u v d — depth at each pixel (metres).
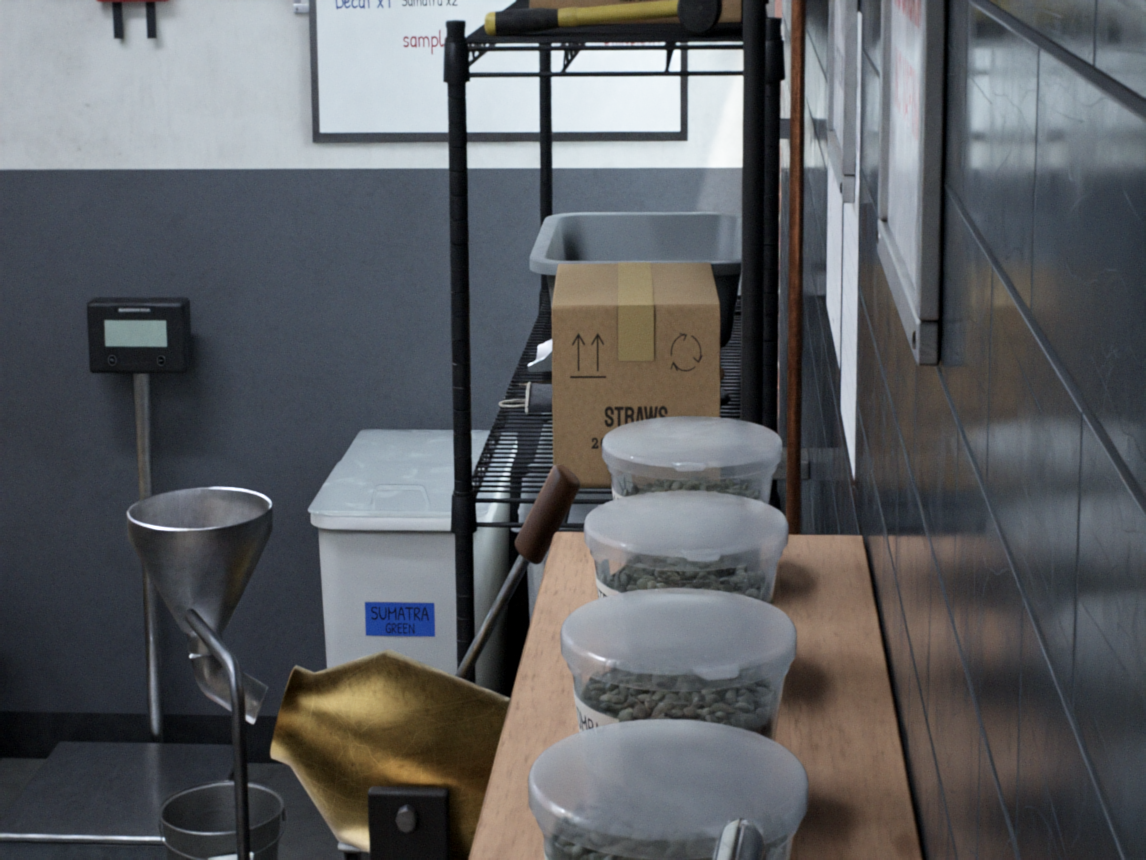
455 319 2.916
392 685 1.668
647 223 4.192
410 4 5.204
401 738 1.651
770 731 1.089
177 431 5.447
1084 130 0.593
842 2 1.787
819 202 2.402
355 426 5.406
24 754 5.629
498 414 3.387
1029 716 0.695
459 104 2.865
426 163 5.279
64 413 5.463
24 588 5.551
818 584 1.445
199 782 5.212
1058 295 0.638
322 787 1.670
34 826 4.990
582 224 4.201
